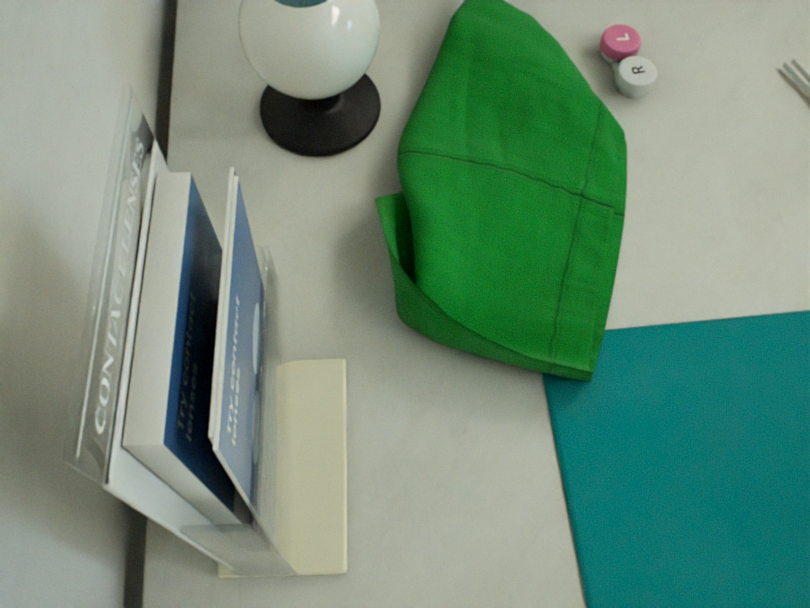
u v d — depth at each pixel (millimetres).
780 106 568
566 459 447
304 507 429
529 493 441
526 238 505
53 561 343
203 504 307
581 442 452
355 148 547
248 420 296
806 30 602
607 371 471
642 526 431
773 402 463
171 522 281
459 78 550
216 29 597
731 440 453
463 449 452
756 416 459
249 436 298
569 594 417
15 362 322
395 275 465
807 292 500
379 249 511
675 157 547
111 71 480
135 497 243
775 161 546
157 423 233
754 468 446
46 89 376
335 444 445
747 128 559
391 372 473
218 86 572
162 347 244
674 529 430
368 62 489
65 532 359
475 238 492
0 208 319
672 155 547
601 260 506
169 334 246
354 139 542
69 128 402
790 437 454
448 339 460
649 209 527
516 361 449
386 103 566
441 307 475
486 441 455
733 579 418
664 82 577
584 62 585
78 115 417
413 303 457
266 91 560
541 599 416
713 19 606
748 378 470
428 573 422
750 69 584
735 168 543
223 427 239
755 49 593
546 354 472
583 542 427
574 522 432
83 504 383
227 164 541
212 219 521
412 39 594
